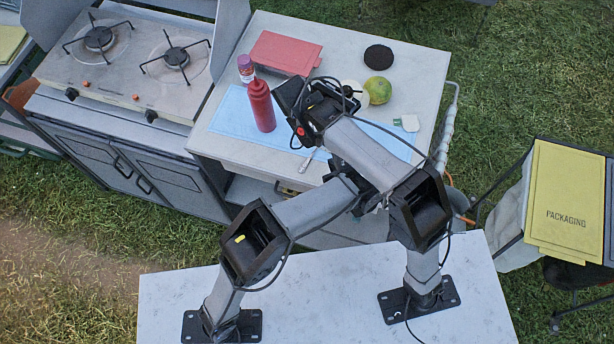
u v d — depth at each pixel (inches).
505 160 75.76
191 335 36.63
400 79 45.79
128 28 51.65
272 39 45.81
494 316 36.90
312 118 28.27
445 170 74.92
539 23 90.47
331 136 27.11
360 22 92.03
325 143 28.14
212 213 63.90
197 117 46.55
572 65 85.09
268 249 23.72
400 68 46.47
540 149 47.41
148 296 38.64
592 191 44.92
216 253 69.52
